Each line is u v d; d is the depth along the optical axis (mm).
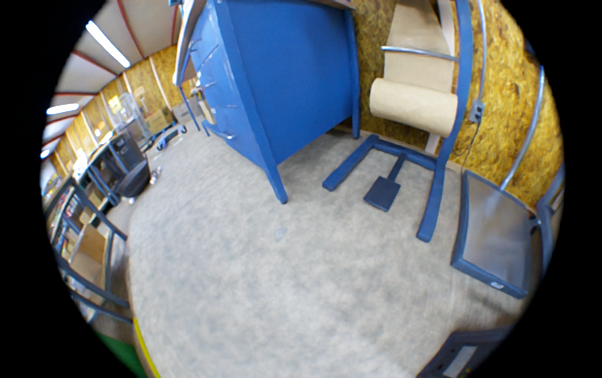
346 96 806
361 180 746
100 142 2069
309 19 419
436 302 257
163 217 775
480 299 157
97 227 771
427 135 707
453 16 183
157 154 1978
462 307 186
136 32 963
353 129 996
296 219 646
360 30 584
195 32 320
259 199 772
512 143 256
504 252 172
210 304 383
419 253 414
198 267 508
